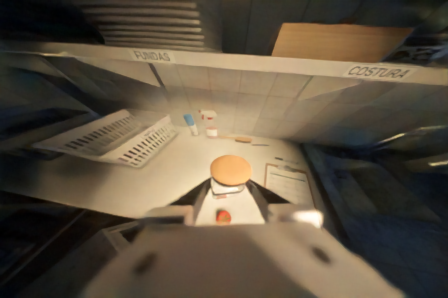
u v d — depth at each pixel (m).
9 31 0.218
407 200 0.455
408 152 0.627
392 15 0.235
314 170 0.527
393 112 0.428
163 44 0.195
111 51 0.183
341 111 0.463
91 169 0.461
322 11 0.245
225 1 0.255
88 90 0.611
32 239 0.501
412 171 0.547
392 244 0.319
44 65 0.483
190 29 0.168
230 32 0.301
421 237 0.336
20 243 0.473
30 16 0.213
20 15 0.210
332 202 0.406
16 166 0.454
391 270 0.780
